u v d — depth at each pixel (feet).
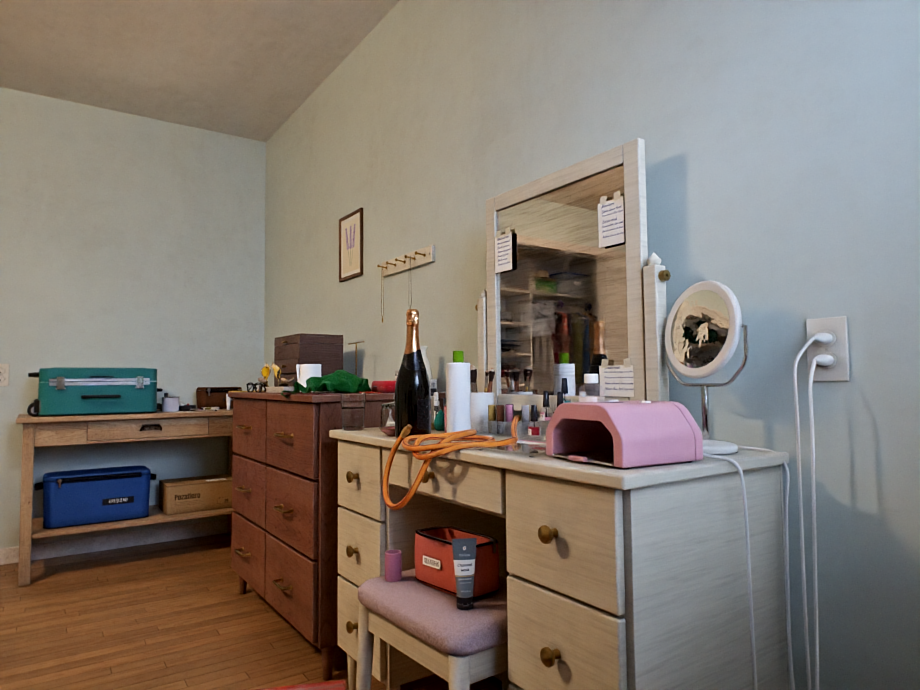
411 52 7.950
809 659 3.718
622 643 3.025
